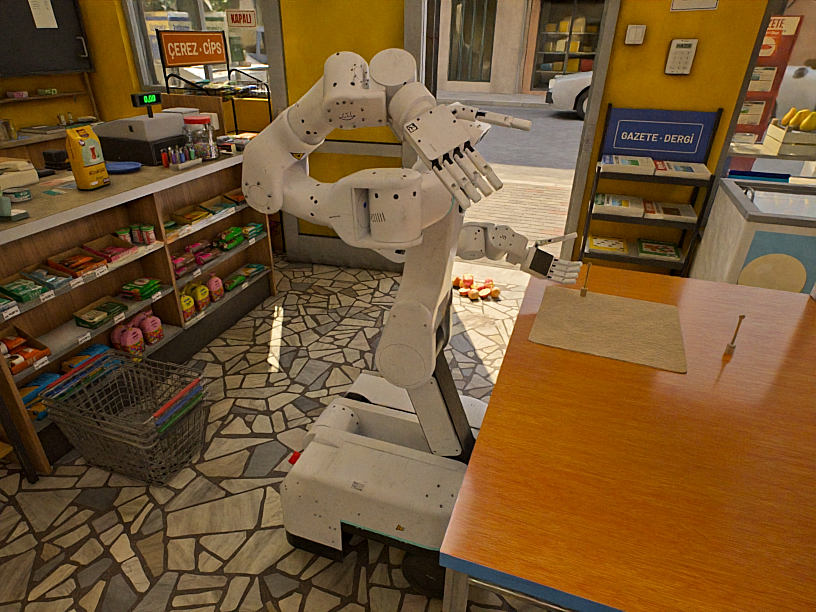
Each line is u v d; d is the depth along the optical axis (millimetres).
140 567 1590
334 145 3236
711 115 2623
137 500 1816
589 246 2900
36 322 1950
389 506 1366
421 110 817
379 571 1585
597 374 1220
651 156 2795
